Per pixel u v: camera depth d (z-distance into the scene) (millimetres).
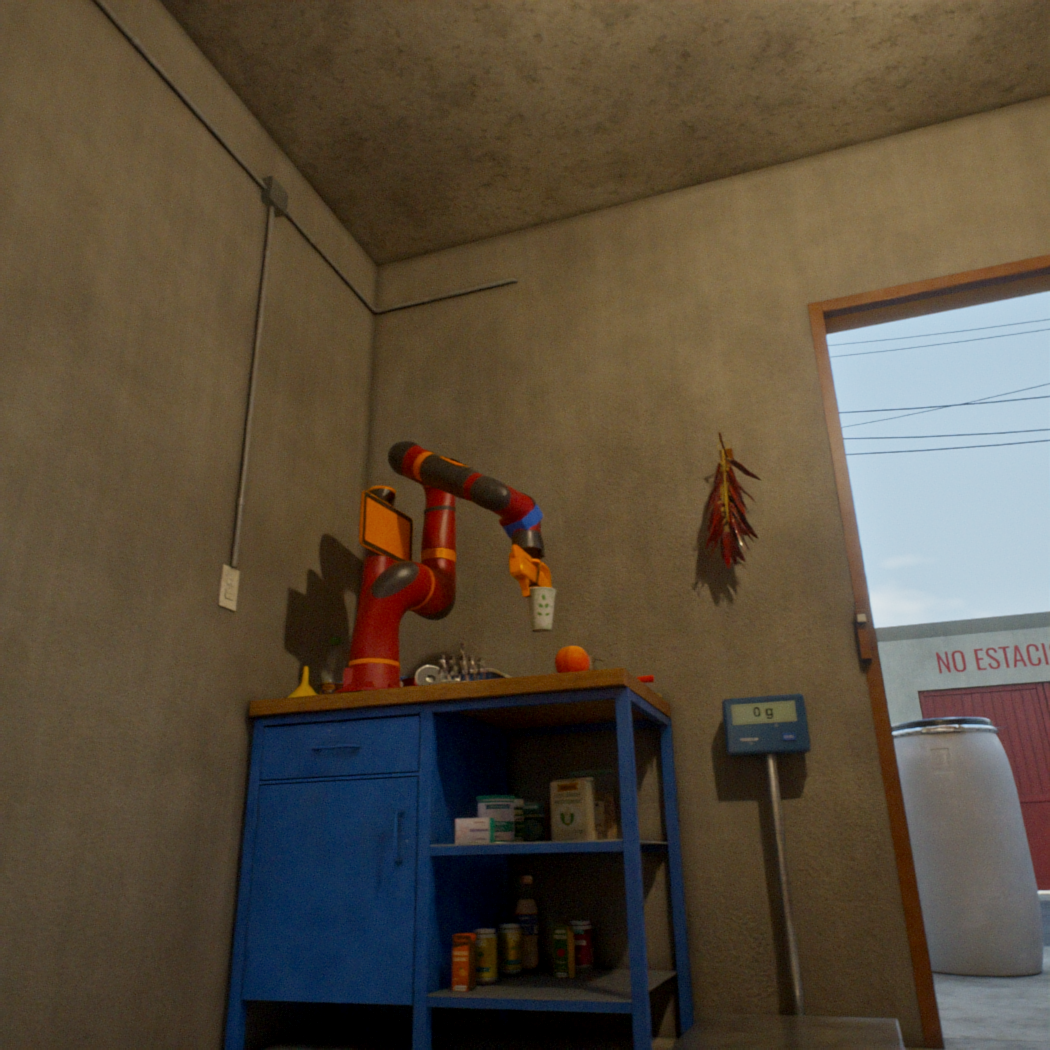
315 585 2802
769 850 2361
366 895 2111
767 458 2734
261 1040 2263
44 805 1750
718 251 3046
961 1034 2256
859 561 2533
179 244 2391
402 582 2393
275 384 2743
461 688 2182
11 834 1673
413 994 2004
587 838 2251
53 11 2068
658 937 2381
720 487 2611
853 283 2835
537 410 3076
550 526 2907
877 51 2657
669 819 2439
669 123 2901
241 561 2458
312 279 3053
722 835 2413
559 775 2620
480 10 2503
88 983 1791
